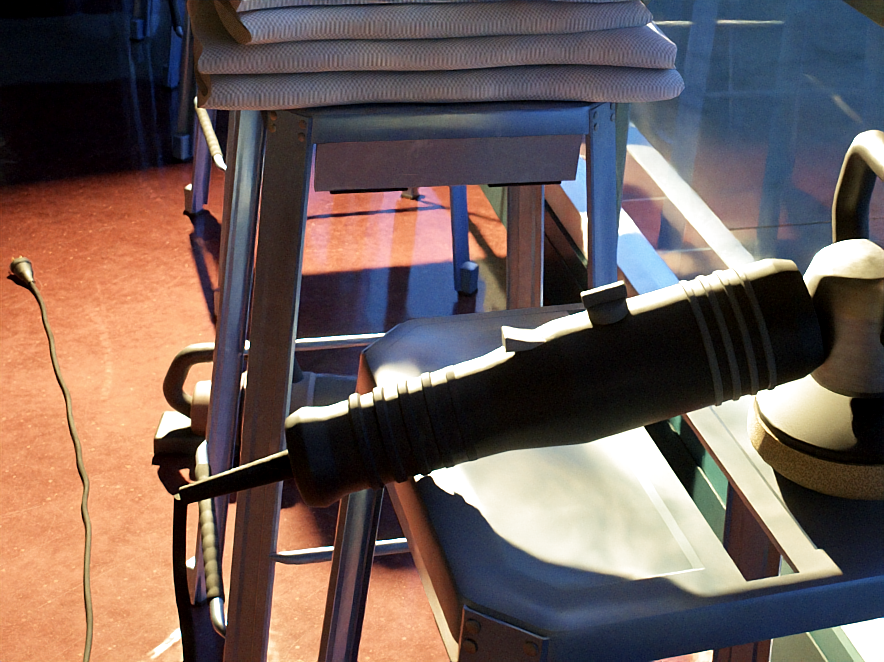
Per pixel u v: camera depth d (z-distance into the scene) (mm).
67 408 2199
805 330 822
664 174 2827
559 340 817
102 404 2226
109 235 2720
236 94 1281
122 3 3914
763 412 870
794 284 830
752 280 833
